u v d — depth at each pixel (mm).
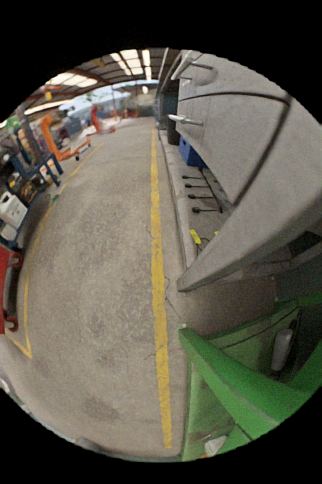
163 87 289
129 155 976
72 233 587
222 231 136
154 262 534
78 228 600
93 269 512
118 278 502
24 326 327
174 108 812
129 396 275
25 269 480
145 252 551
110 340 397
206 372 132
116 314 443
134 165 867
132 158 937
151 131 1588
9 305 345
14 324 273
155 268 524
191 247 366
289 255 371
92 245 559
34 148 277
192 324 436
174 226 609
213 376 106
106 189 730
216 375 100
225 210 437
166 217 631
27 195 439
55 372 256
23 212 442
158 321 440
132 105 3347
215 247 158
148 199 683
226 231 126
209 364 134
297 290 321
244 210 89
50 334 359
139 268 522
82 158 1076
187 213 418
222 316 445
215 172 126
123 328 422
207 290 491
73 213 648
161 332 422
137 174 800
